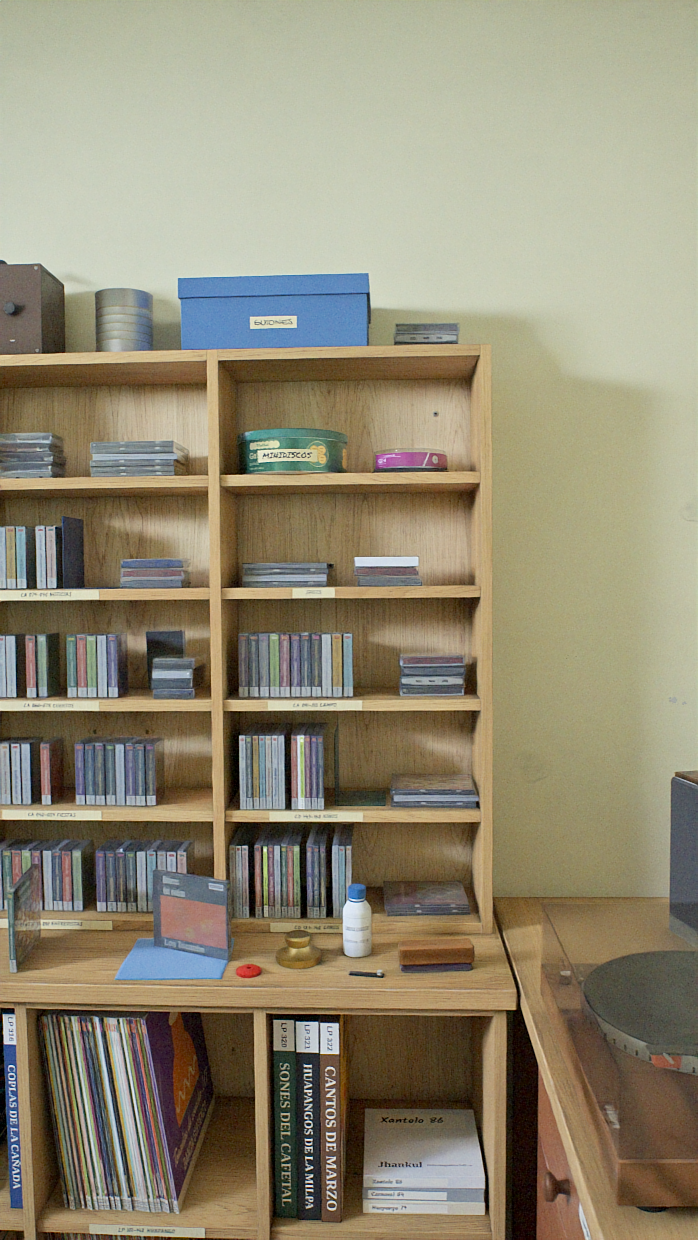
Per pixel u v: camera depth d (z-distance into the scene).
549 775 1.721
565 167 1.673
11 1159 1.437
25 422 1.730
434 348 1.509
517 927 1.574
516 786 1.725
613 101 1.664
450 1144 1.513
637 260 1.674
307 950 1.437
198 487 1.561
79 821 1.758
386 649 1.717
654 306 1.676
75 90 1.708
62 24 1.704
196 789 1.724
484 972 1.397
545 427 1.695
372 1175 1.436
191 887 1.466
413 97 1.680
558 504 1.699
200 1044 1.705
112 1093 1.429
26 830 1.764
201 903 1.459
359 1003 1.346
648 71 1.659
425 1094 1.750
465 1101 1.741
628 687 1.708
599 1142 0.909
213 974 1.396
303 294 1.512
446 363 1.564
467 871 1.728
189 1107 1.575
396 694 1.613
